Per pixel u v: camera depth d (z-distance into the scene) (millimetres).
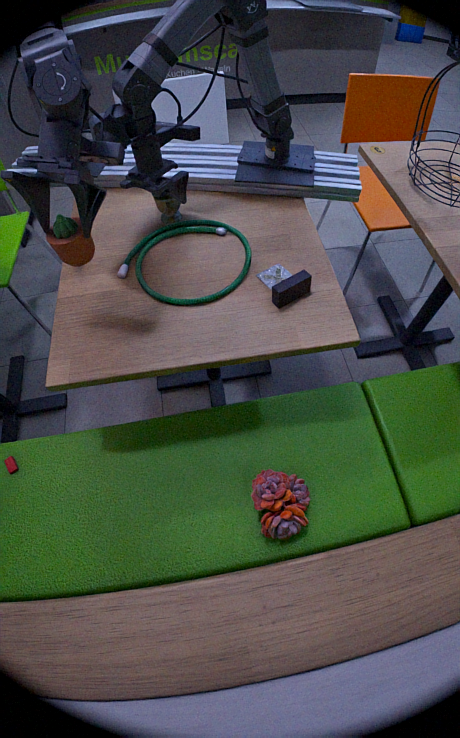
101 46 1984
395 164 938
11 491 773
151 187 673
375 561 290
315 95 2600
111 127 572
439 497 763
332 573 286
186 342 644
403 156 962
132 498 771
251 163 842
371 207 1273
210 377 1374
